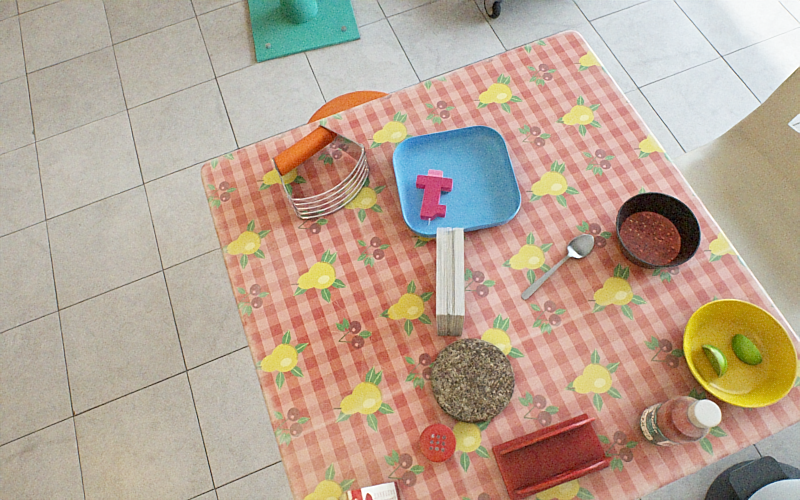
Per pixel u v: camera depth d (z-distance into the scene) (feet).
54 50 6.669
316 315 2.563
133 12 6.856
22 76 6.527
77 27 6.805
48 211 5.746
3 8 7.013
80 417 4.864
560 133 2.892
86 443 4.770
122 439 4.768
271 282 2.641
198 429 4.769
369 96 4.281
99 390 4.953
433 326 2.513
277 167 2.732
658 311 2.484
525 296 2.539
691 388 2.342
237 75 6.345
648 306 2.496
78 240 5.586
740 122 3.890
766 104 3.587
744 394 2.287
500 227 2.693
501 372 2.369
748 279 2.521
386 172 2.852
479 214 2.719
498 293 2.559
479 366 2.385
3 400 4.962
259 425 4.757
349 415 2.374
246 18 6.702
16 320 5.269
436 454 2.055
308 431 2.356
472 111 2.977
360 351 2.484
